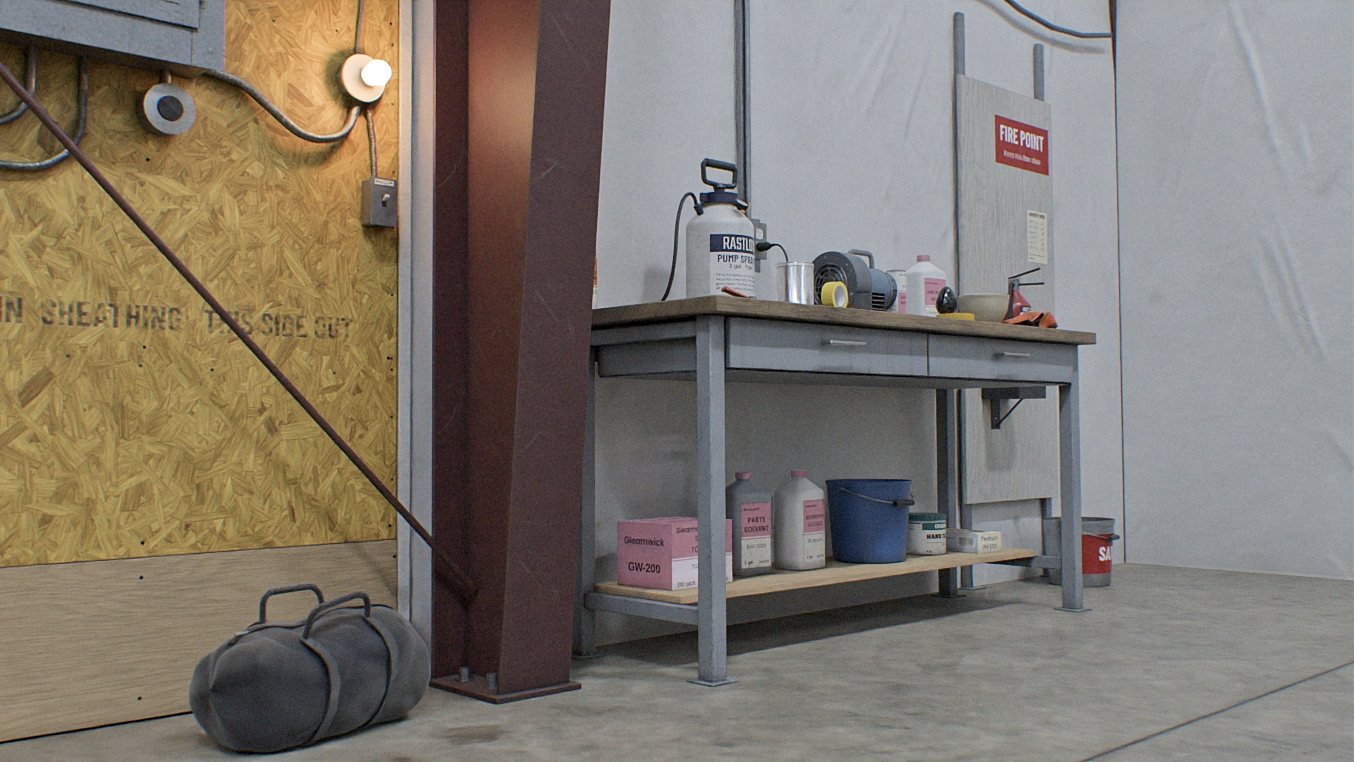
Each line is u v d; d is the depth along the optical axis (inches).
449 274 119.65
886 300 155.81
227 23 109.58
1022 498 194.60
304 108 114.32
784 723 100.75
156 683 103.33
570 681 115.13
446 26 120.39
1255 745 93.01
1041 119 202.42
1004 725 99.69
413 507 122.23
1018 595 177.31
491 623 116.83
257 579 109.59
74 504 99.53
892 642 138.76
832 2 169.54
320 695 93.34
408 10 122.01
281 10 113.10
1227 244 208.30
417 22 124.43
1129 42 222.32
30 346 97.71
